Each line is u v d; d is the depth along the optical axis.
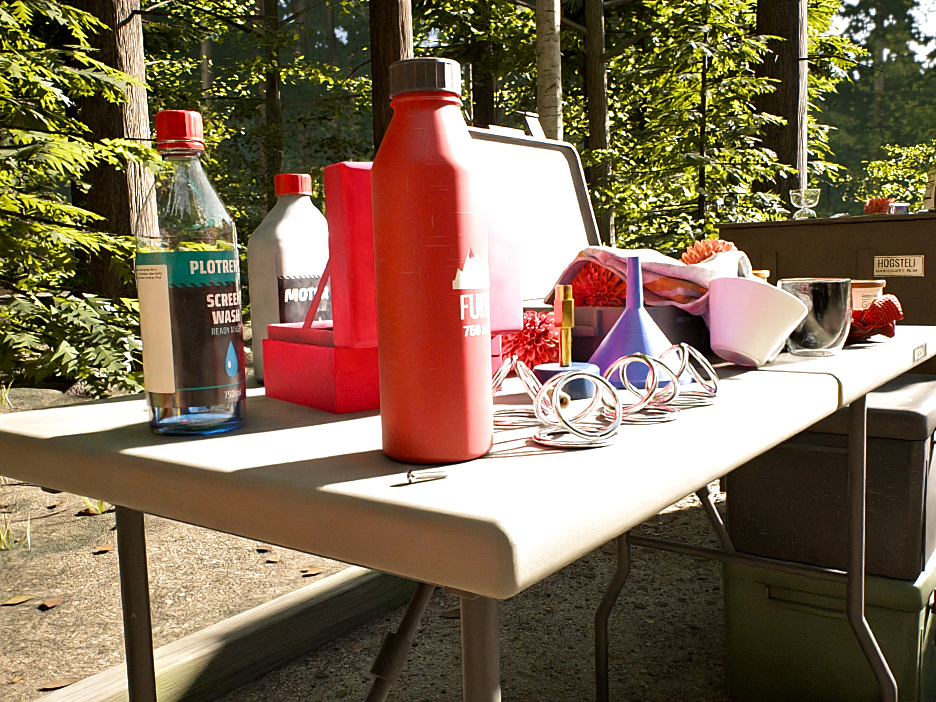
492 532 0.437
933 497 1.621
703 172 8.296
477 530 0.442
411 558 0.468
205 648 1.804
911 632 1.542
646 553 2.620
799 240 2.317
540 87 7.250
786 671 1.682
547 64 7.203
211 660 1.806
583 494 0.496
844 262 2.257
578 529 0.486
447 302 0.548
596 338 1.045
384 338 0.565
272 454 0.607
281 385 0.843
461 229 0.548
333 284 0.739
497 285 0.794
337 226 0.725
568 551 0.478
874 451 1.544
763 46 7.875
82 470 0.657
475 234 0.557
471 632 0.577
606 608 1.659
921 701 1.612
